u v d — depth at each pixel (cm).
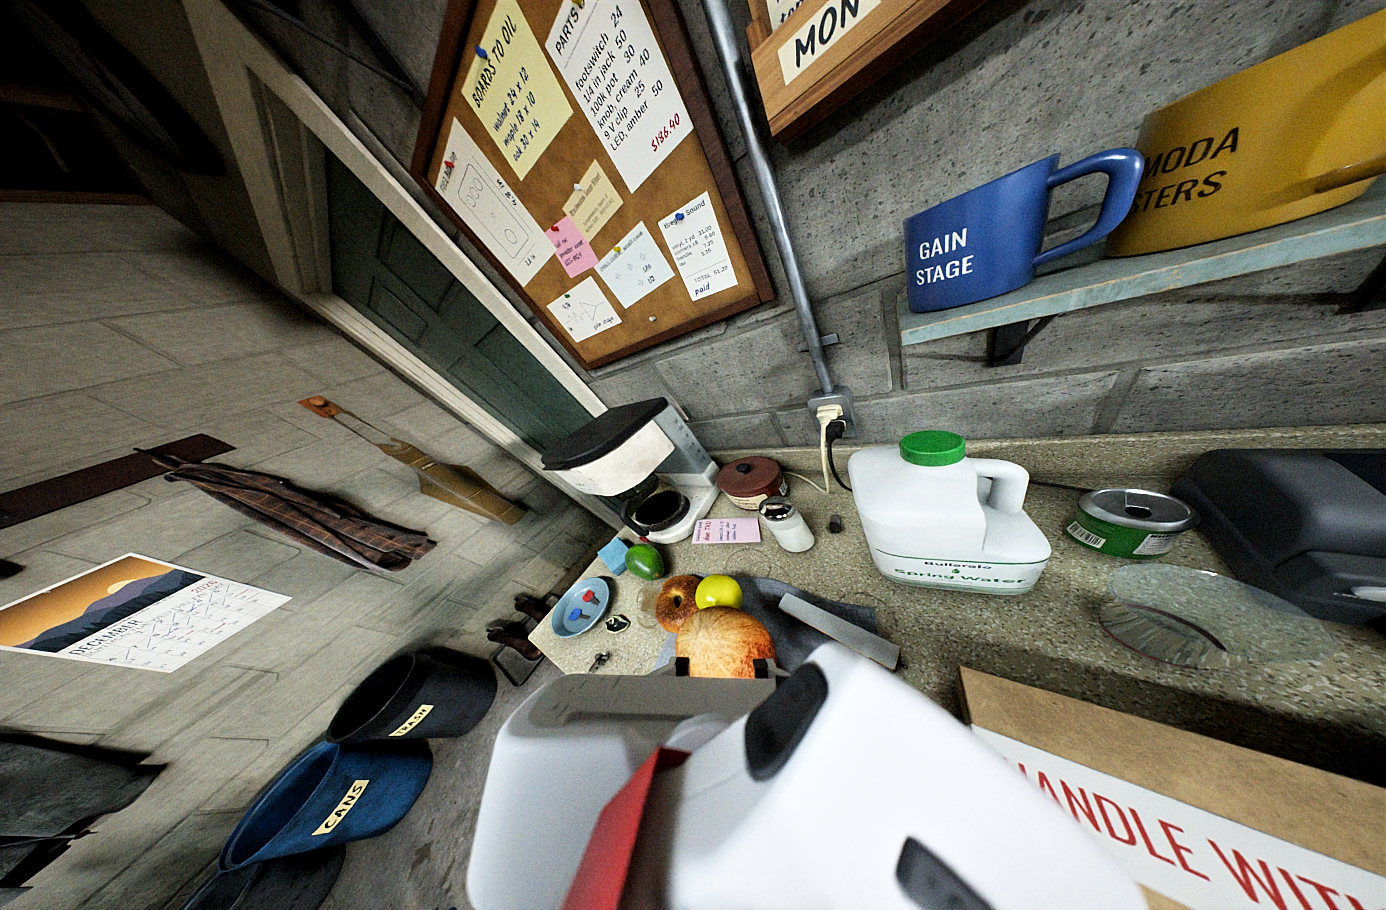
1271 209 15.2
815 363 40.8
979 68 20.7
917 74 21.8
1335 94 12.6
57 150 79.9
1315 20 16.0
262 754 95.7
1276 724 19.5
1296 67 12.6
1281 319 24.0
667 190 32.7
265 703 96.6
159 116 52.4
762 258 34.1
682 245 36.6
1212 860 13.8
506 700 122.9
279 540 101.4
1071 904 5.0
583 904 5.2
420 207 48.9
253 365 99.7
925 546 27.5
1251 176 14.8
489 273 55.7
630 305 47.0
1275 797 14.5
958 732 6.5
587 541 195.8
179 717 85.4
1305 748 18.5
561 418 106.5
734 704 13.5
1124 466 36.1
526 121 32.7
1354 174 13.3
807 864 5.0
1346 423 27.1
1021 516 28.3
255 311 100.8
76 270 79.1
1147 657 23.3
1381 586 18.4
